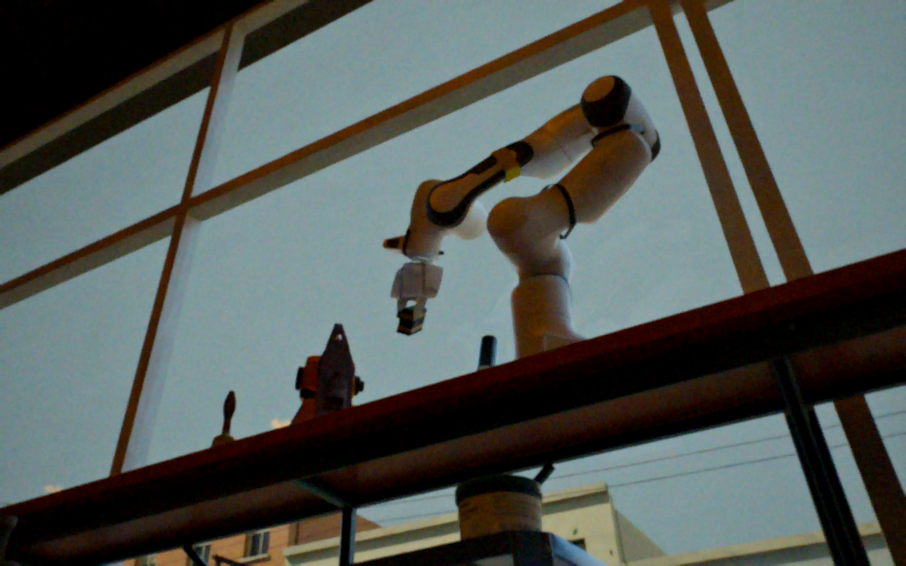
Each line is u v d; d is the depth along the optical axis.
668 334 1.036
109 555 1.740
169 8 3.778
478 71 2.214
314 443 1.292
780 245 1.455
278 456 1.333
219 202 2.590
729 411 1.213
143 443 2.128
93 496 1.464
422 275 1.570
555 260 1.418
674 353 1.065
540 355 1.120
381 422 1.233
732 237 1.494
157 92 3.660
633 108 1.452
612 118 1.428
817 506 1.158
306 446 1.302
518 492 0.906
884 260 0.943
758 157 1.590
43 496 1.531
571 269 1.455
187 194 2.677
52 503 1.504
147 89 3.644
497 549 0.816
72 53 4.155
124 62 3.679
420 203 1.654
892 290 0.961
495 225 1.362
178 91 3.659
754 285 1.415
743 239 1.479
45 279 2.918
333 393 1.507
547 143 1.555
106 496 1.466
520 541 0.814
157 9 3.858
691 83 1.771
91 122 3.802
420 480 1.445
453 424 1.185
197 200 2.619
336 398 1.502
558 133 1.552
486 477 0.912
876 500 1.147
